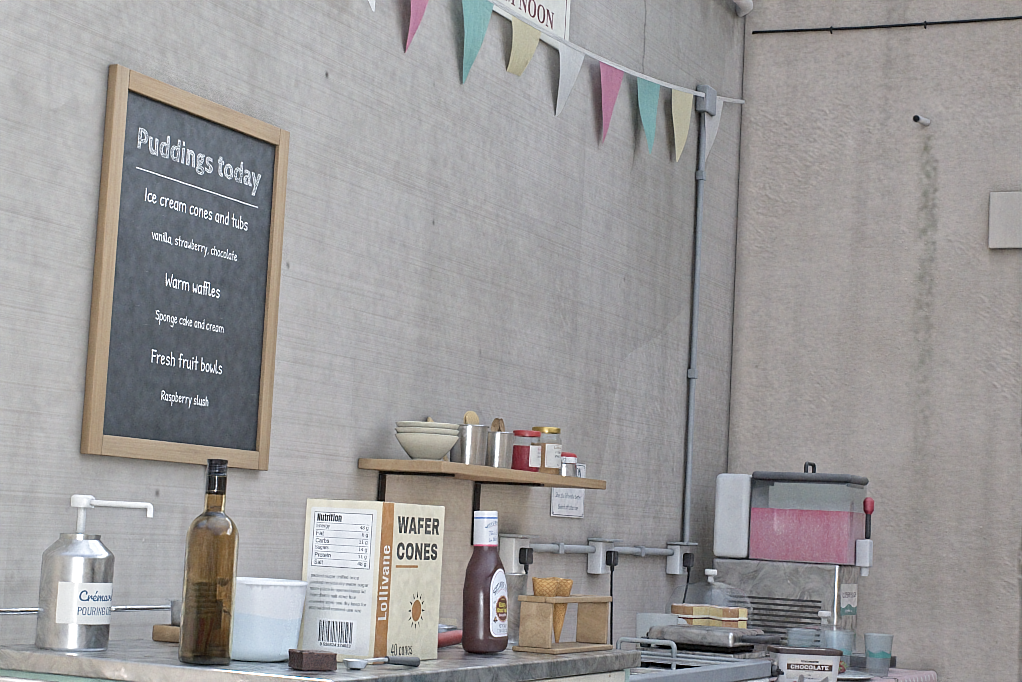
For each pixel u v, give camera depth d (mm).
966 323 5567
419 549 2878
